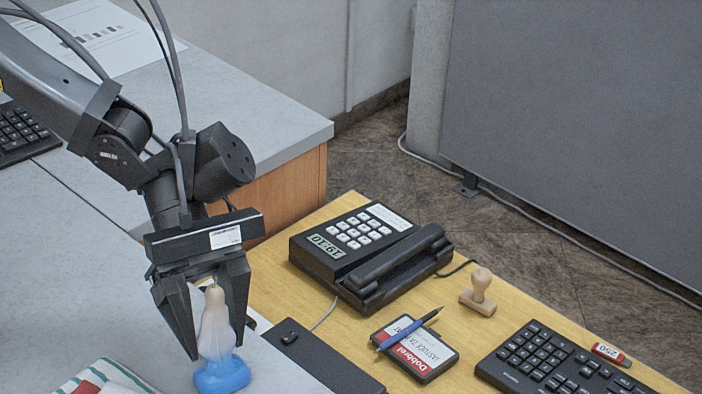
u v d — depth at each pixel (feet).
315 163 5.147
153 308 3.924
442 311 4.674
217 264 3.453
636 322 8.190
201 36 8.311
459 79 9.069
